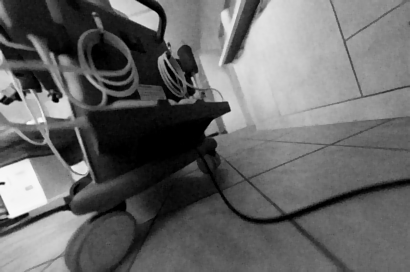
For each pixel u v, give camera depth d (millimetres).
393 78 336
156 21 2327
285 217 175
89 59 254
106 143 165
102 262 196
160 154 322
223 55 1024
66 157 1426
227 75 2336
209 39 2608
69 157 1437
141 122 166
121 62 308
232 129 2360
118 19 332
